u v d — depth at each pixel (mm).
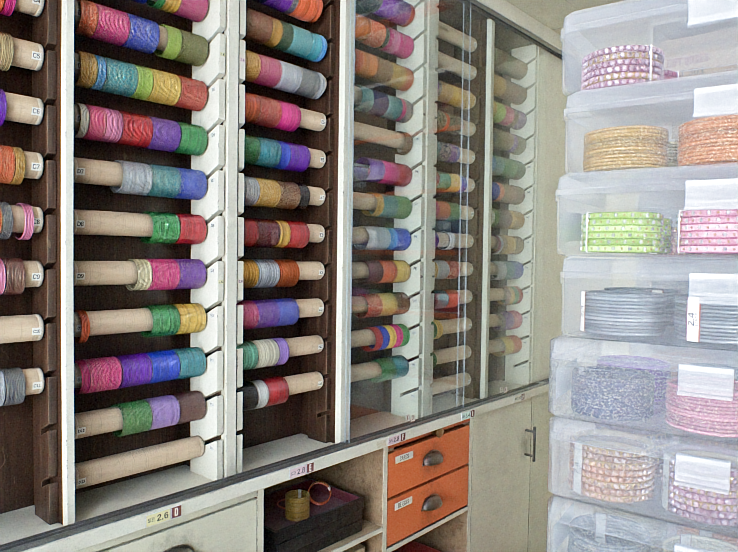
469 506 2145
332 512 1673
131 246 1356
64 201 1098
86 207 1280
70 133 1099
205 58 1350
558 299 2612
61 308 1114
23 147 1185
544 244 2498
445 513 2035
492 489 2259
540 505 2561
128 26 1209
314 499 1810
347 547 1684
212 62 1347
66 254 1101
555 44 2433
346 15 1610
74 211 1162
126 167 1222
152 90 1271
